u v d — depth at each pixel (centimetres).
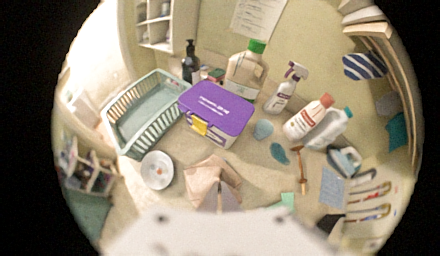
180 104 24.5
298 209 28.1
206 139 34.6
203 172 24.5
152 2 16.9
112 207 43.3
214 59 52.9
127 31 29.0
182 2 20.6
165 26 41.4
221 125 23.9
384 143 21.1
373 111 22.4
